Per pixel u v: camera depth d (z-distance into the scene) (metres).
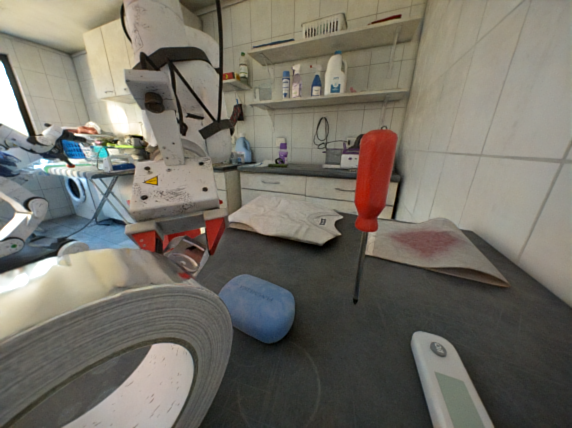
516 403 0.138
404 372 0.157
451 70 0.664
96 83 2.134
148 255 0.110
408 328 0.195
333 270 0.285
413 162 0.986
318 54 1.437
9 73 2.252
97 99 2.687
